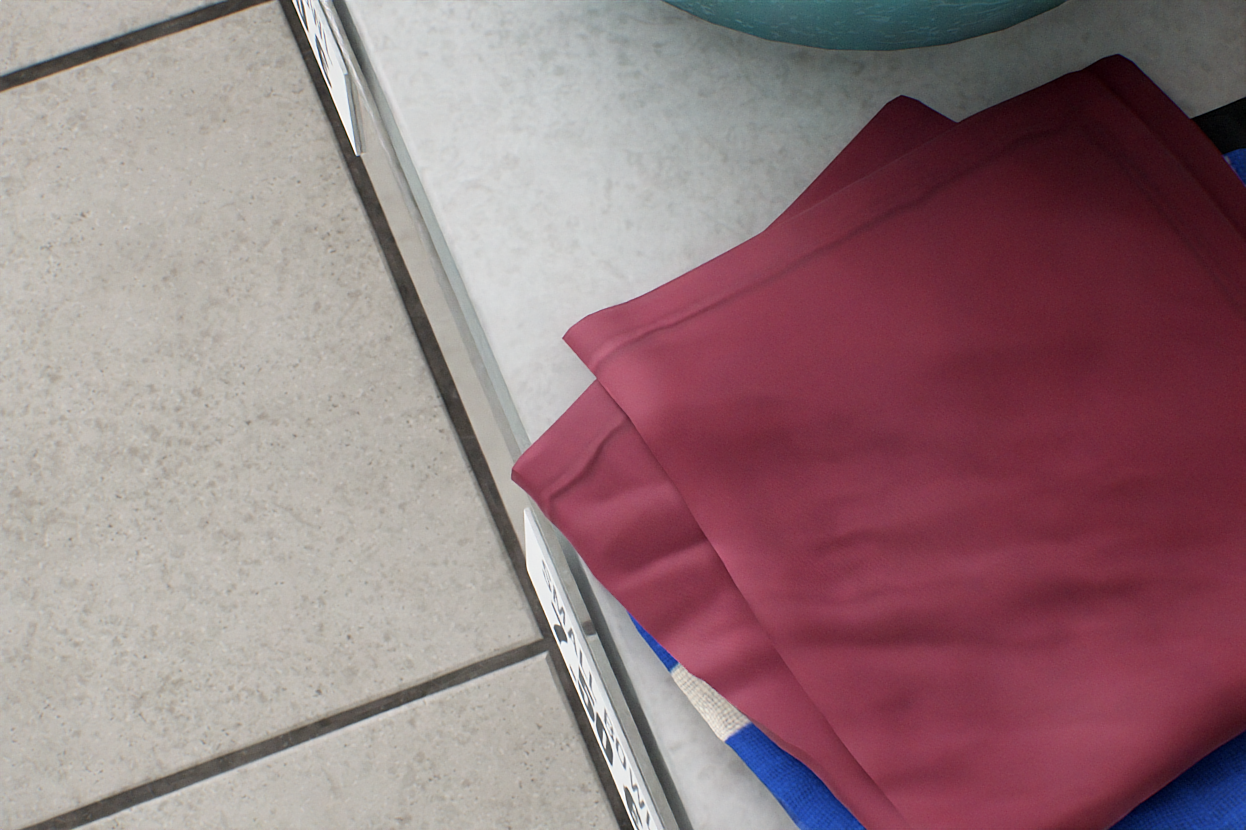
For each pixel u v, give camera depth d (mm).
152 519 694
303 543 693
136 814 666
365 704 677
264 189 729
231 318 715
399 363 711
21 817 665
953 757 391
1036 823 382
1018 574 405
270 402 707
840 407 414
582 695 438
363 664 681
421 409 707
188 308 716
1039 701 397
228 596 687
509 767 672
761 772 397
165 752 672
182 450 701
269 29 747
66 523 694
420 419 706
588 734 675
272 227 725
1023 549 407
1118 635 401
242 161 732
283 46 745
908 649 400
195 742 673
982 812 384
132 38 746
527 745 674
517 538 694
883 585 404
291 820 666
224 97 739
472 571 691
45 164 731
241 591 688
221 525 694
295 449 702
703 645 400
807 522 406
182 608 686
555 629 441
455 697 678
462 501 697
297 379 709
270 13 749
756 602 401
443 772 671
